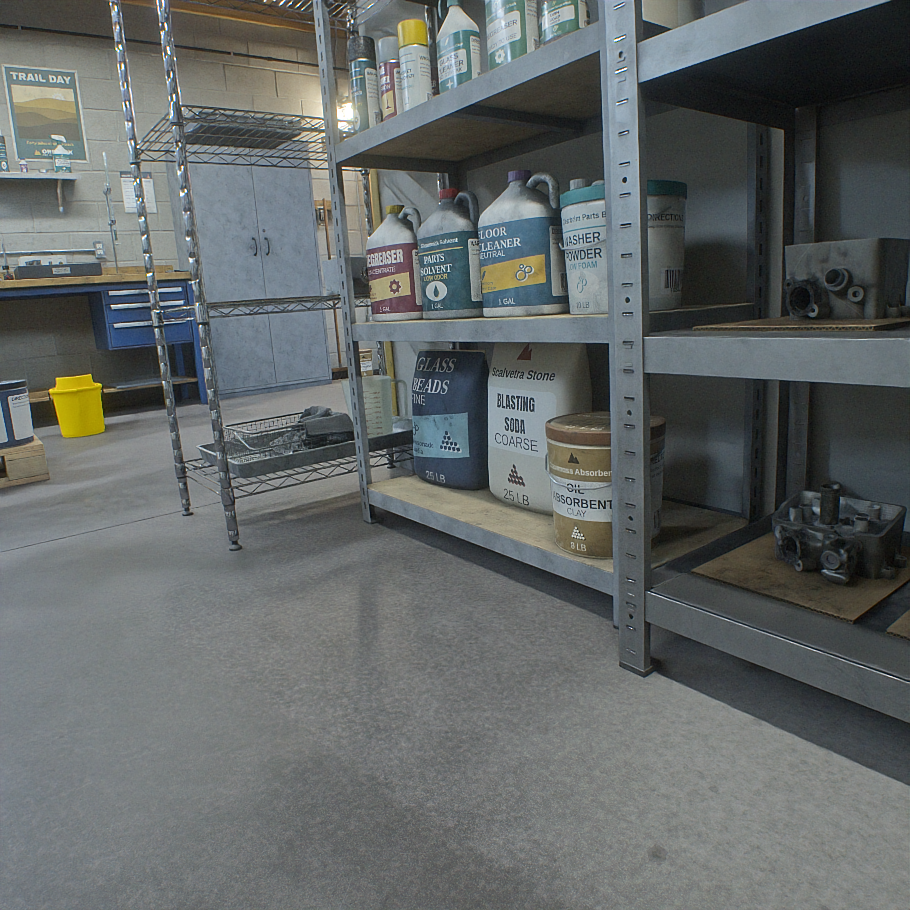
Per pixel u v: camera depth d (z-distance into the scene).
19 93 4.178
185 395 4.994
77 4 4.295
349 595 1.364
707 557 1.070
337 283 1.960
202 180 4.507
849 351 0.686
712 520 1.355
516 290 1.277
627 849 0.686
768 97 1.038
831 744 0.817
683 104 0.942
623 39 0.822
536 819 0.737
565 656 1.076
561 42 1.011
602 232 1.095
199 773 0.848
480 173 1.821
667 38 0.778
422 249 1.473
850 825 0.688
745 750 0.821
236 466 1.710
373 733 0.912
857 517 0.968
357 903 0.642
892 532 0.940
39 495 2.365
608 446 1.142
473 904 0.634
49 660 1.163
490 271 1.318
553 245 1.237
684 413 1.454
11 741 0.931
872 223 1.089
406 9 1.936
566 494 1.205
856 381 0.686
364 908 0.636
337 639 1.183
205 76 4.856
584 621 1.187
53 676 1.107
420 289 1.582
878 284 0.845
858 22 0.736
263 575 1.498
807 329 0.806
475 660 1.083
